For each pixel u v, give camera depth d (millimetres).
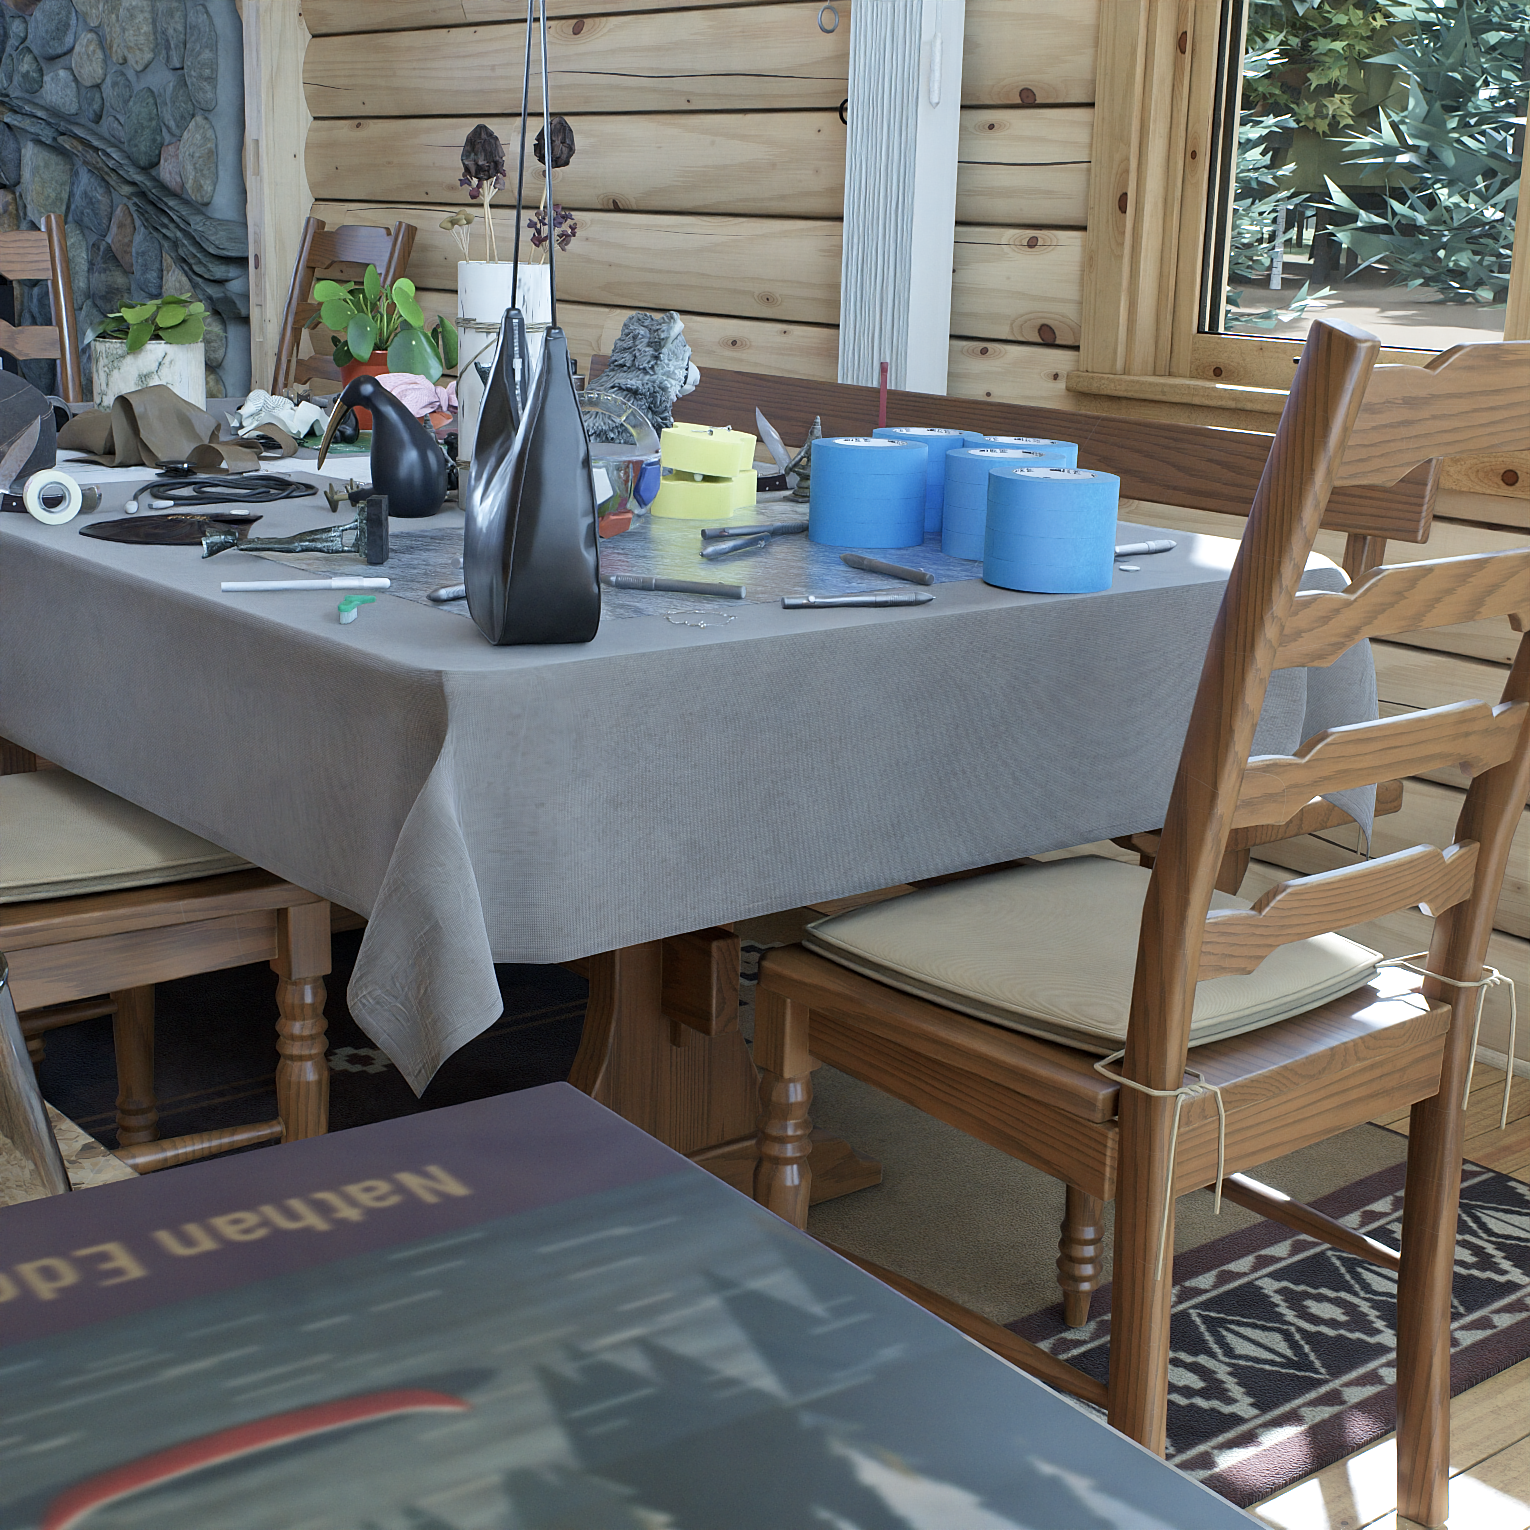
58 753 2199
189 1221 196
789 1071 1930
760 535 2326
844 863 1910
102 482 2681
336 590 2008
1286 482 1458
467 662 1676
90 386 6059
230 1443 162
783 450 2789
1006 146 3527
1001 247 3574
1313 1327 2318
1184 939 1596
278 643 1803
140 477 2736
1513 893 3006
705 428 2645
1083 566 2092
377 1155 210
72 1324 178
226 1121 2747
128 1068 2505
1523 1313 2360
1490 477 2924
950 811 1979
